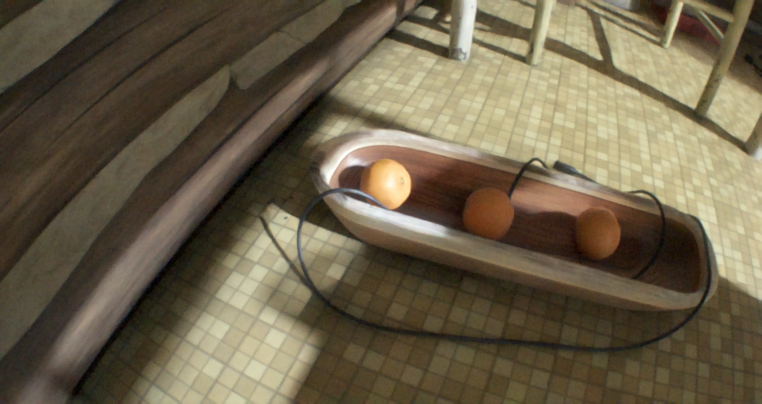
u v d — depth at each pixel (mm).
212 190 449
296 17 519
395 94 695
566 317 407
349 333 400
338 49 626
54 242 275
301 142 605
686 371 348
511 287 436
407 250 453
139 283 371
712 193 537
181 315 406
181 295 423
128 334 384
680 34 1028
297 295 429
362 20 678
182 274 442
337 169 507
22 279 249
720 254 454
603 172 565
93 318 312
